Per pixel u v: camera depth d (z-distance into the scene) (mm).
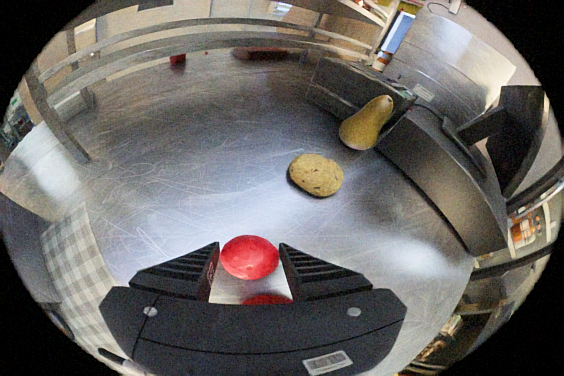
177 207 180
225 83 369
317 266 99
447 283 160
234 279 147
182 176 204
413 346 82
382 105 195
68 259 88
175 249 152
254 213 195
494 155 196
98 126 225
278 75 452
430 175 236
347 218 211
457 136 227
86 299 67
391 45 2341
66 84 65
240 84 374
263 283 150
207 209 186
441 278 167
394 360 67
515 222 328
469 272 172
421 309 133
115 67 108
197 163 219
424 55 304
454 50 197
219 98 321
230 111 297
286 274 109
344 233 198
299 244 182
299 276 86
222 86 357
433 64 306
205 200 192
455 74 267
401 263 181
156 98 298
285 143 269
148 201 175
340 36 267
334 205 219
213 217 183
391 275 169
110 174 180
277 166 239
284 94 371
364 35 515
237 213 191
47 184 126
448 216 232
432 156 218
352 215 215
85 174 167
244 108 309
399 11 671
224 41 176
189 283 67
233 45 192
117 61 102
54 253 78
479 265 478
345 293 70
